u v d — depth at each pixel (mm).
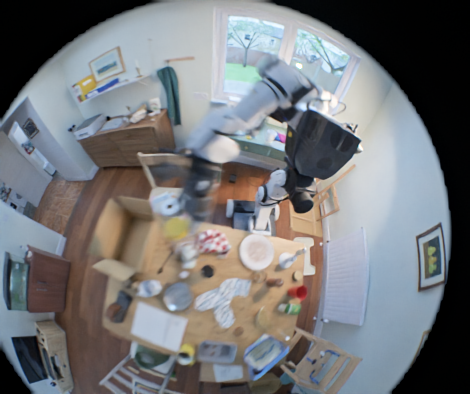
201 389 655
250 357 588
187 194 385
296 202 610
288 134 509
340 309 942
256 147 1167
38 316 801
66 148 1128
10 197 1055
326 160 411
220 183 1823
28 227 805
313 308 1349
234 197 1762
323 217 1541
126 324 654
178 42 438
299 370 683
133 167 1923
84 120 1099
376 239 738
